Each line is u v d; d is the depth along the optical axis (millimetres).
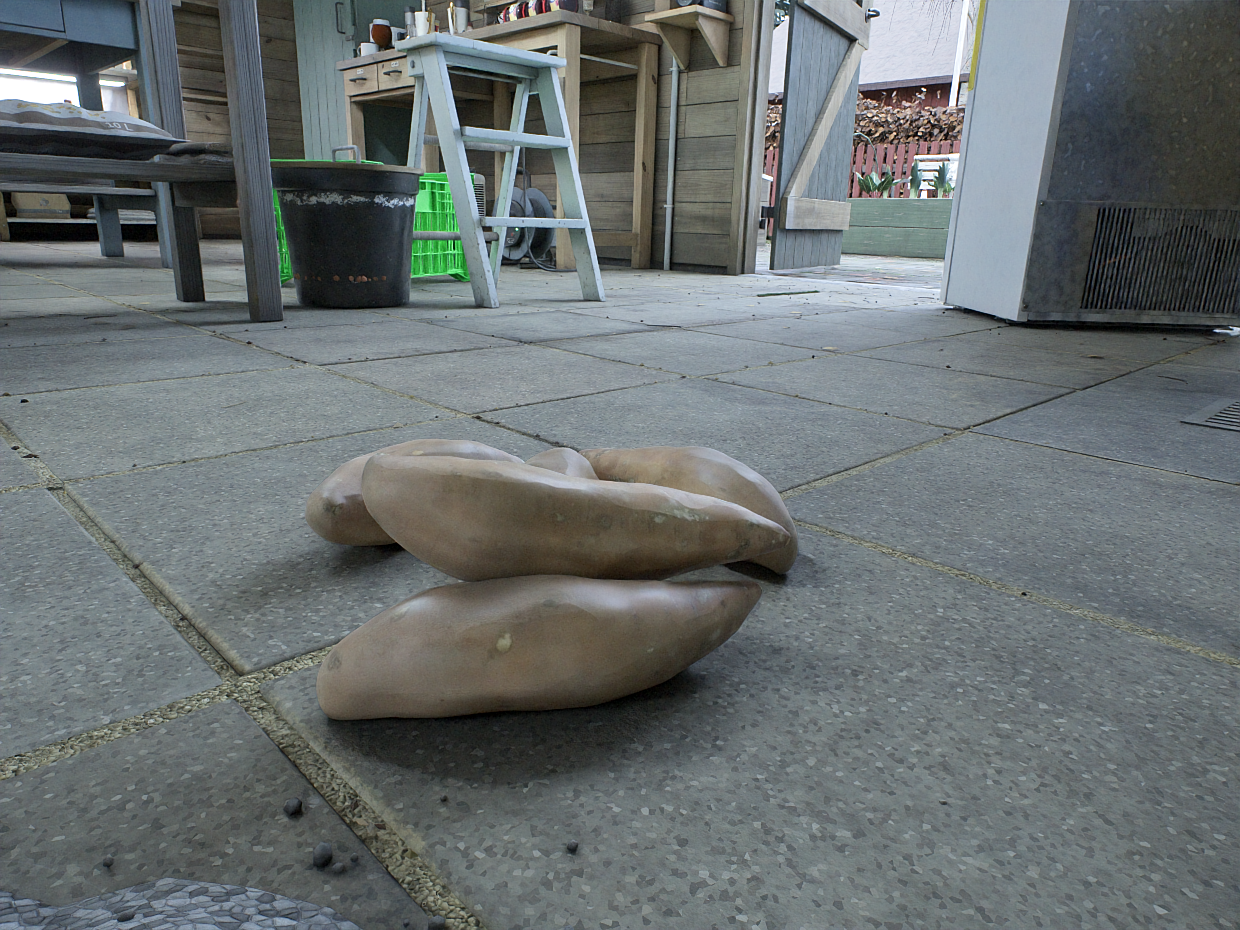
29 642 377
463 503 331
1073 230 1647
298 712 330
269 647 378
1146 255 1688
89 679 349
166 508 549
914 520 569
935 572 484
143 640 382
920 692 358
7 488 577
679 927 235
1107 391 1056
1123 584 476
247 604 419
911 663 381
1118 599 457
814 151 3295
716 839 269
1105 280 1730
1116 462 733
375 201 1644
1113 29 1543
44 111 1287
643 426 805
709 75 3060
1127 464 727
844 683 363
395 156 4317
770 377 1081
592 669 316
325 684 314
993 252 1819
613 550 354
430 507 329
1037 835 275
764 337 1466
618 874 253
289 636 389
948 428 841
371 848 263
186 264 1717
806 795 291
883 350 1356
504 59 1907
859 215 5881
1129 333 1691
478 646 306
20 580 438
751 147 3026
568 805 282
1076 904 247
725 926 236
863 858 263
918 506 598
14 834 263
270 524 527
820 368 1163
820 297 2318
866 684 363
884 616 427
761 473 667
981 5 1926
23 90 4320
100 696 337
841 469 686
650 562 366
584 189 3643
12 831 265
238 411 817
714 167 3120
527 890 246
